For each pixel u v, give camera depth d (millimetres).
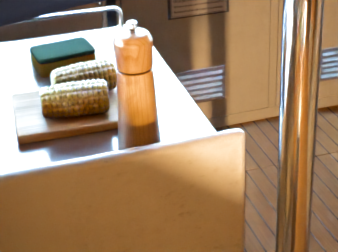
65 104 943
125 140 881
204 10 2520
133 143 877
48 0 668
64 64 1127
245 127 2794
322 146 2650
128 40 823
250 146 2662
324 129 2766
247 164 2548
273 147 2651
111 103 1006
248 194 2379
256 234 2184
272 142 2685
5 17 645
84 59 1140
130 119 865
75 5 689
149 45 835
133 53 827
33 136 932
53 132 939
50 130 939
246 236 2176
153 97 868
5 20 645
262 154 2608
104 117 969
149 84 855
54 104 941
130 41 823
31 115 979
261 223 2234
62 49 1144
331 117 2853
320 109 2917
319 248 2117
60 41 1175
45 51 1138
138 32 839
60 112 947
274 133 2746
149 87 856
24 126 951
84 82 959
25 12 656
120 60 837
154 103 872
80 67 1008
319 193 2375
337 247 2120
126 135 877
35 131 938
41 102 942
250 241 2154
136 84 846
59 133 941
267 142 2686
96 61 1022
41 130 940
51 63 1117
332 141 2682
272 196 2365
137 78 843
